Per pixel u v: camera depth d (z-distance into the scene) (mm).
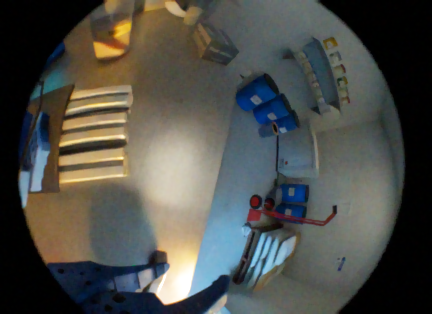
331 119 1240
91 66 65
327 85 768
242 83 1481
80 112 61
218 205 1226
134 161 118
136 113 120
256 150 1688
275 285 1013
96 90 65
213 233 1157
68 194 59
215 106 192
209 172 174
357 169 825
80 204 69
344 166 1097
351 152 979
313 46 426
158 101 137
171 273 118
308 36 349
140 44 110
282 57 804
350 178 938
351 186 889
